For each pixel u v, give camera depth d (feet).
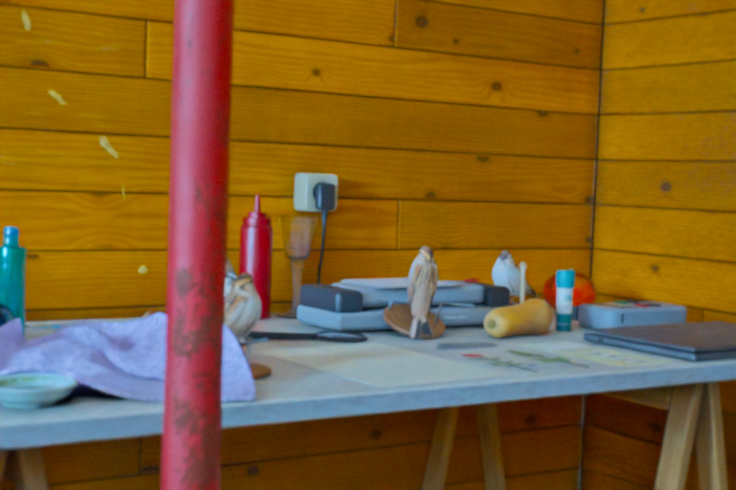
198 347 3.205
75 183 6.177
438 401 4.603
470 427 7.770
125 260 6.360
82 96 6.163
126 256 6.362
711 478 5.892
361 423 7.288
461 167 7.572
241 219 6.728
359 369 4.918
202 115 3.166
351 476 7.276
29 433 3.715
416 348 5.609
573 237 8.154
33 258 6.083
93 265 6.263
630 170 7.954
